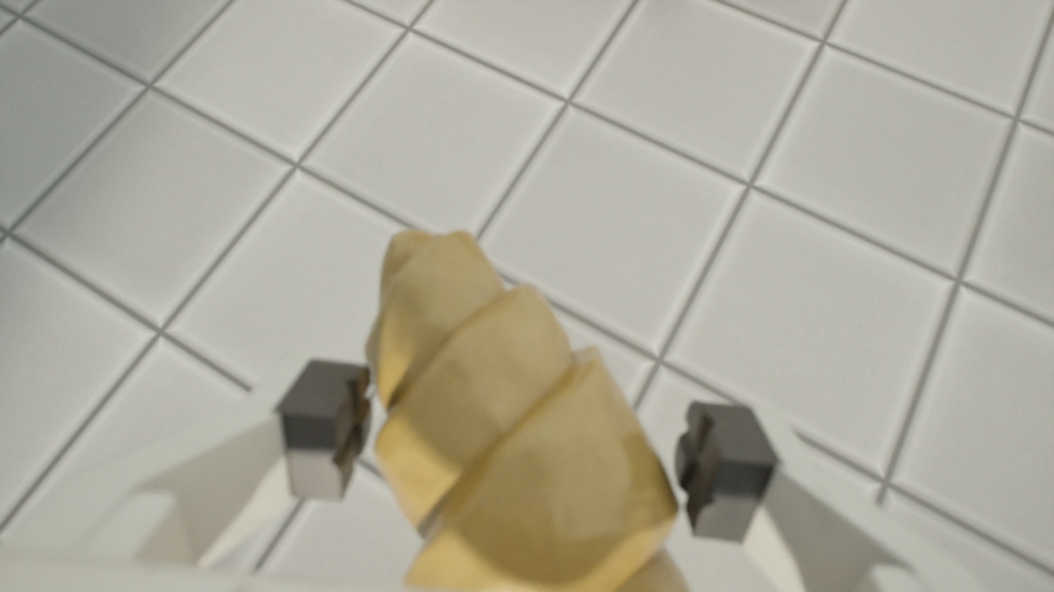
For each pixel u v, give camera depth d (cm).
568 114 23.0
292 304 20.5
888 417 18.7
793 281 20.4
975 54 23.5
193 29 25.0
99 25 25.2
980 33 23.9
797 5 24.6
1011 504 17.7
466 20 24.8
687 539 17.6
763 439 8.3
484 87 23.6
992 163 21.8
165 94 23.8
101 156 22.9
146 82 24.1
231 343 20.1
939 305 19.9
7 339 20.3
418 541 17.8
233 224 21.7
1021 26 24.0
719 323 19.9
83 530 5.6
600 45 24.2
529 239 21.2
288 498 8.4
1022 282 20.2
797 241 20.9
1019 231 20.8
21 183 22.5
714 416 8.7
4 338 20.4
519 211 21.6
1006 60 23.4
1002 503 17.7
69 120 23.5
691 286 20.4
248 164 22.6
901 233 20.9
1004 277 20.2
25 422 19.3
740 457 7.9
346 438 8.7
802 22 24.3
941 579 6.2
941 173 21.7
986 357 19.3
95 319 20.5
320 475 8.3
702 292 20.3
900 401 18.9
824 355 19.4
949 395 18.9
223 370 19.8
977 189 21.4
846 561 7.0
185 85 24.0
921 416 18.7
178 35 24.9
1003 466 18.1
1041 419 18.6
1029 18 24.1
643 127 22.7
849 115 22.7
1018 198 21.3
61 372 19.9
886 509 17.8
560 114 23.0
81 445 19.0
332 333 20.1
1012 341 19.5
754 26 24.3
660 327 19.9
